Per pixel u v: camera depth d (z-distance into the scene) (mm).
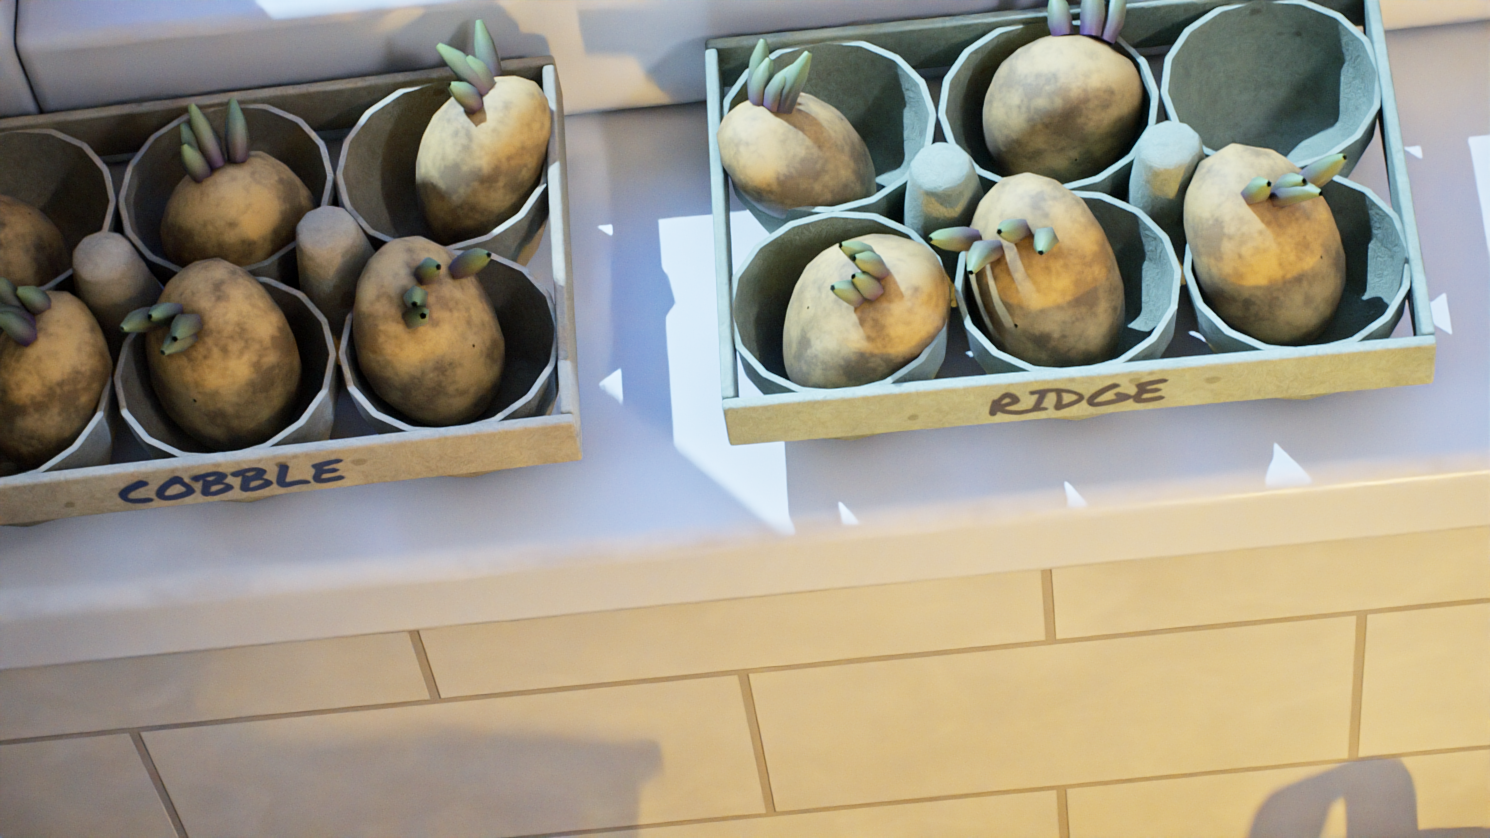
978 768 1010
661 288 929
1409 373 868
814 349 878
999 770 1012
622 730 984
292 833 1020
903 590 935
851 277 861
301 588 898
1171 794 1028
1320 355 861
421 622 912
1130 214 890
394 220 940
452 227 916
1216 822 1042
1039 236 861
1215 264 872
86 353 883
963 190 882
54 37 925
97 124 933
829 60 928
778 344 910
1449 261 912
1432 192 923
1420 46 946
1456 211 919
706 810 1021
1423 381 871
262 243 902
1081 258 871
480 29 918
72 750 977
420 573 896
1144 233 890
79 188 941
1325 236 875
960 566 904
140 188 928
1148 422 896
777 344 910
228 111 903
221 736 975
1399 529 901
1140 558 906
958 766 1009
